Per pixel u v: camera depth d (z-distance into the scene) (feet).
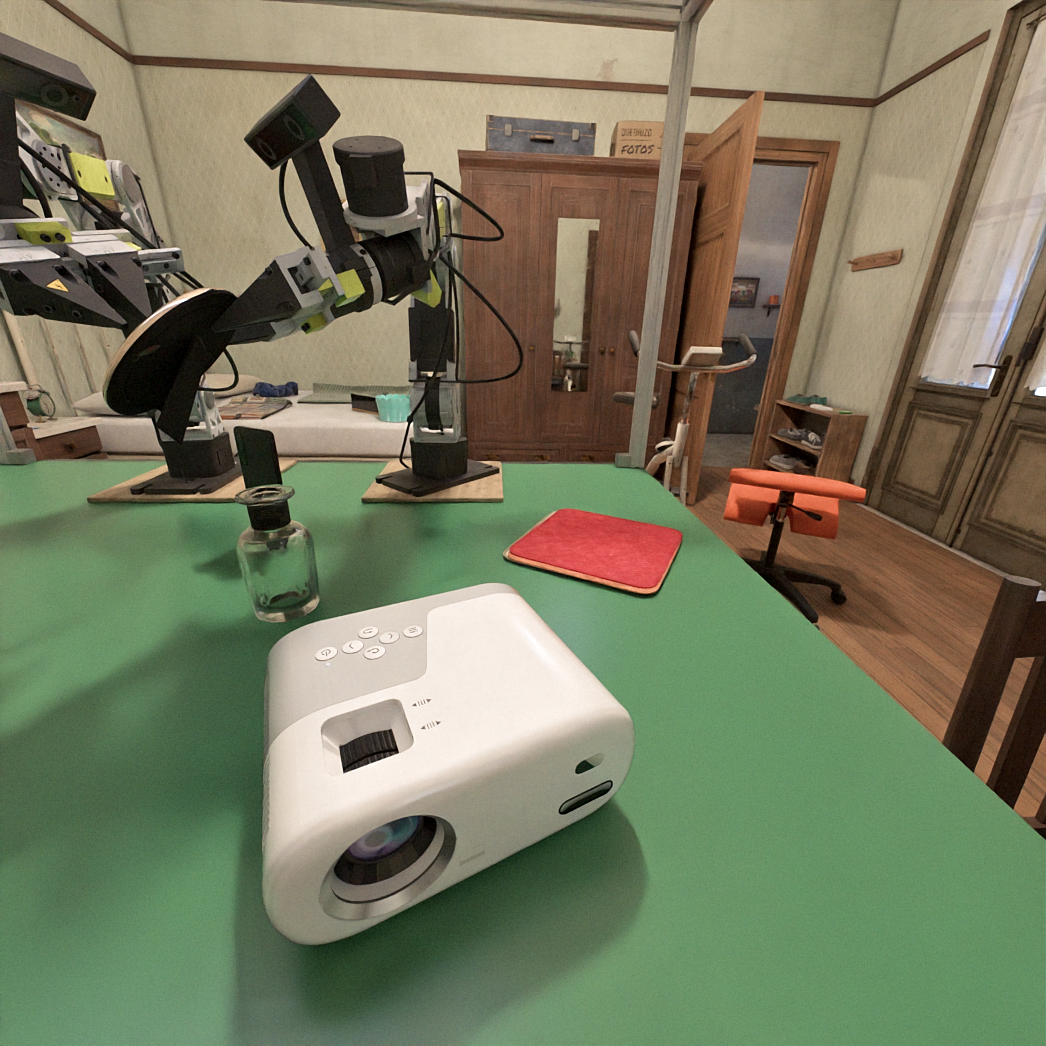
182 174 10.329
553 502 2.642
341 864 0.711
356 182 1.327
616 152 9.453
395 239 1.549
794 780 1.021
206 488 2.524
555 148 9.173
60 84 1.184
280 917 0.633
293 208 10.683
